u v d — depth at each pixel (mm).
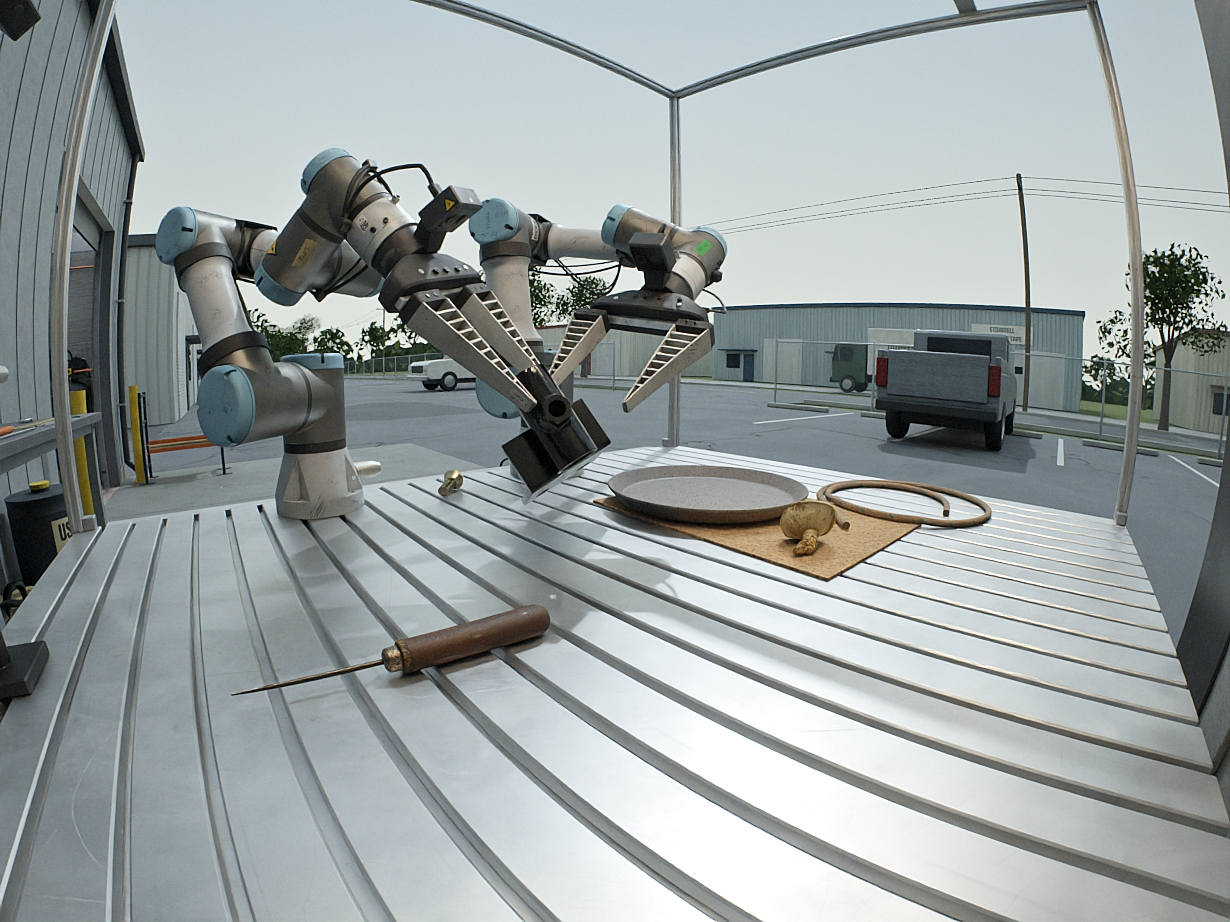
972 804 168
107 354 3530
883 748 221
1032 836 139
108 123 2452
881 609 386
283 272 440
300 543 508
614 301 593
